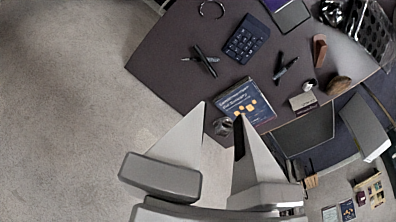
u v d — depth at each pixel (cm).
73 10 34.9
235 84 44.8
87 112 31.8
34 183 13.8
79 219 18.3
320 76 36.4
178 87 49.3
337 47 27.6
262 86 44.2
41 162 17.2
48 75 24.3
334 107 141.1
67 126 25.9
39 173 15.8
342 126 162.0
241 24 29.9
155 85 49.8
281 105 48.3
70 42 32.3
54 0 26.6
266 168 6.2
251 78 42.9
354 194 166.7
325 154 225.2
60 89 26.8
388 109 104.9
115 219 24.8
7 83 12.5
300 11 24.8
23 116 16.1
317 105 37.7
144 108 48.6
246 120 9.1
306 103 40.7
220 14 30.8
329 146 203.9
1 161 8.0
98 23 44.7
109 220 23.6
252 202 5.0
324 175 270.4
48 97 23.3
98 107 35.1
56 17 27.9
